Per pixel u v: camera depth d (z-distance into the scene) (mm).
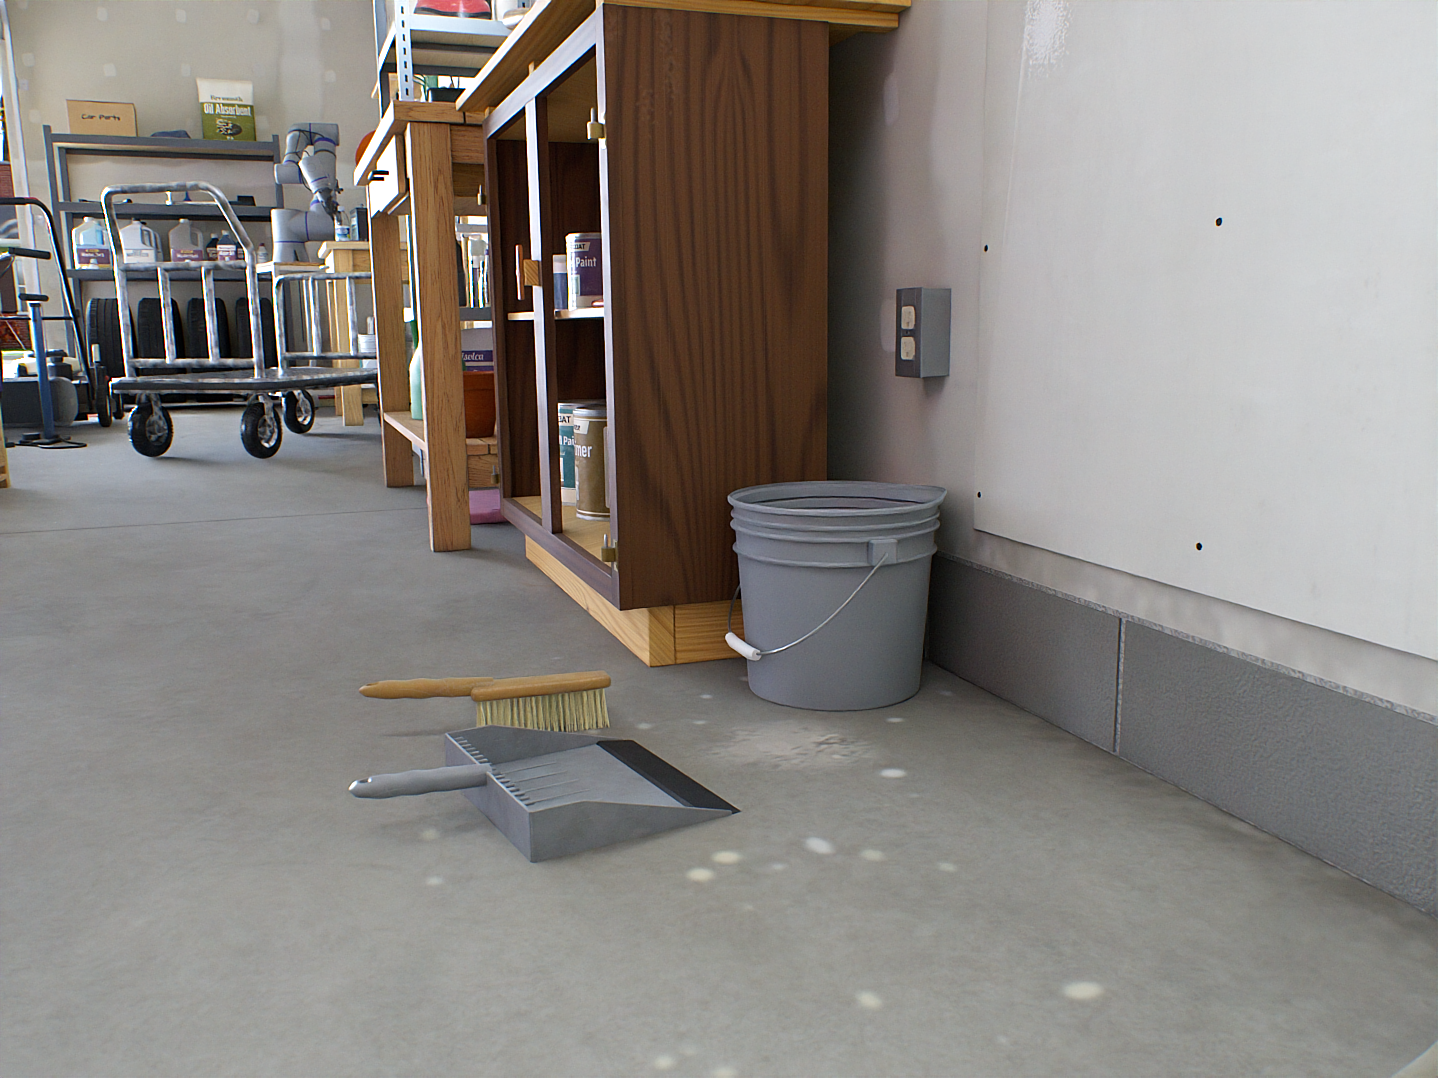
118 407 6336
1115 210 1237
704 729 1413
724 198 1578
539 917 970
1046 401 1371
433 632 1877
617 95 1507
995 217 1441
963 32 1489
